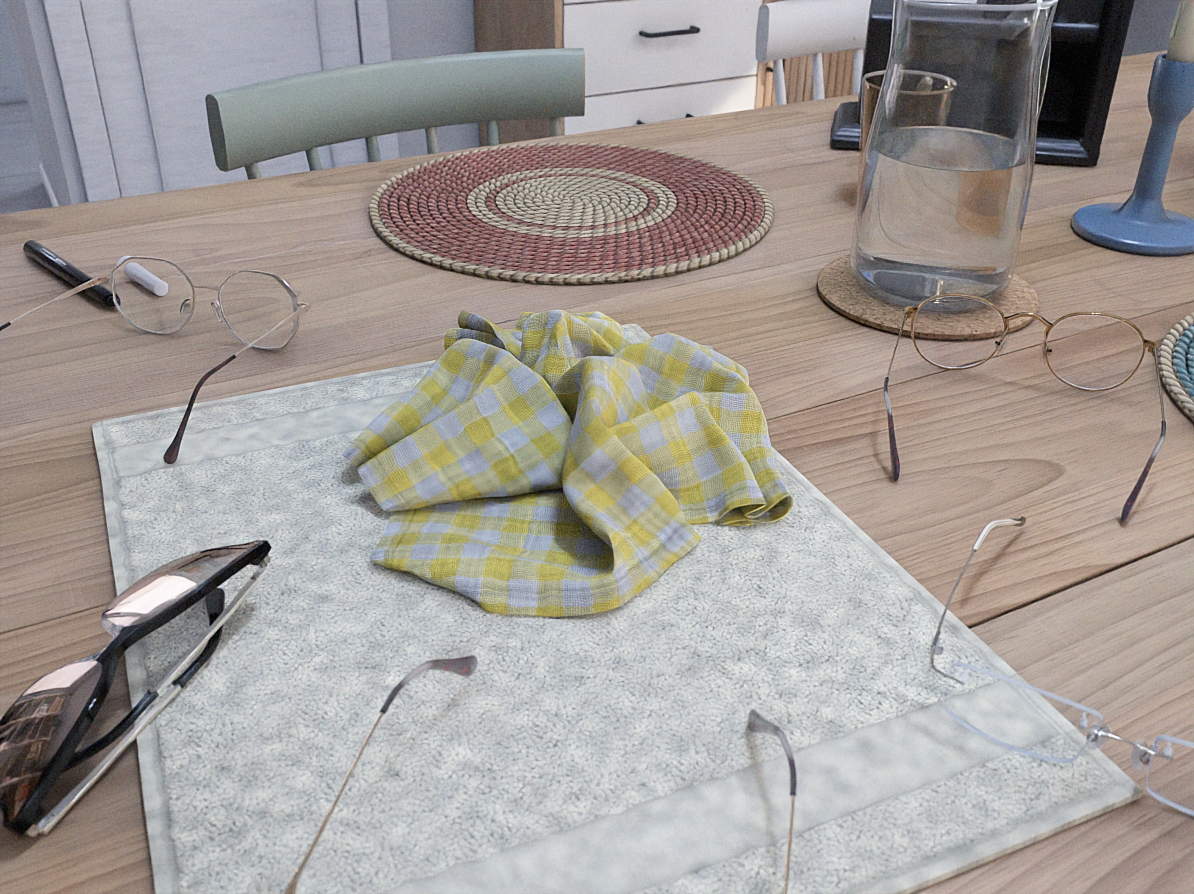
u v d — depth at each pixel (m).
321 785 0.394
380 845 0.373
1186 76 0.800
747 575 0.498
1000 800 0.392
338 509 0.539
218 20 2.482
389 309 0.743
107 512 0.535
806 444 0.602
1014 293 0.760
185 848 0.371
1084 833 0.385
